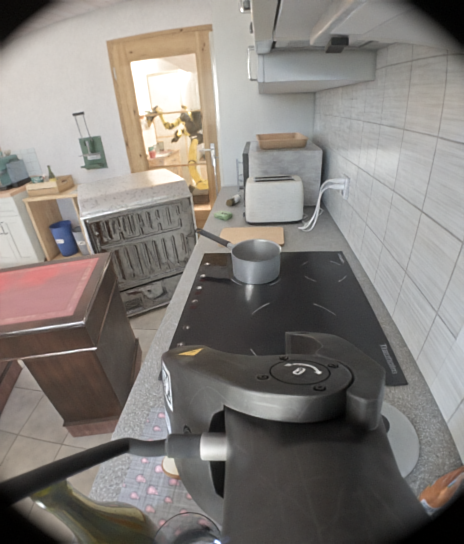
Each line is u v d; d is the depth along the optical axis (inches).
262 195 48.03
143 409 20.91
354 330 26.40
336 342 5.98
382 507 2.21
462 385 16.42
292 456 3.11
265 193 47.82
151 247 78.61
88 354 43.61
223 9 55.36
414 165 22.58
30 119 104.18
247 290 33.25
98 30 86.47
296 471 2.86
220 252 42.67
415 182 22.62
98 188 75.65
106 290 53.06
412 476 15.13
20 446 51.20
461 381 16.56
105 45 89.15
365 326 26.73
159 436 18.93
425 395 19.89
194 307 31.09
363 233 35.89
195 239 84.60
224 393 4.41
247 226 50.87
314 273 35.49
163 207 75.19
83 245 117.42
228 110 66.72
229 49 59.70
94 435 54.04
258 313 29.52
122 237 74.04
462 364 16.61
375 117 30.08
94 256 57.59
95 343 43.47
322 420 3.82
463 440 15.48
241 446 3.68
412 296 23.64
